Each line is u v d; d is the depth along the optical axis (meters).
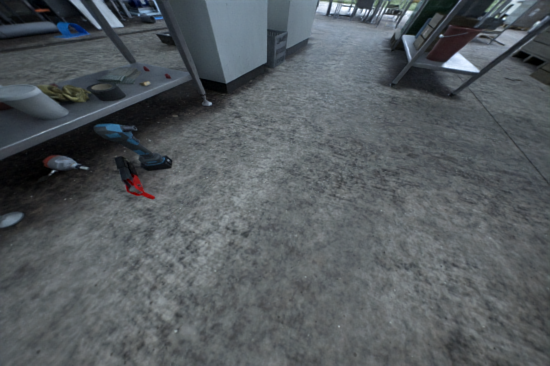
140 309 0.400
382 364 0.366
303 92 1.284
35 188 0.594
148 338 0.369
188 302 0.414
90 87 0.614
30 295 0.404
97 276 0.437
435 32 1.104
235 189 0.647
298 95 1.243
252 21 1.028
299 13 1.653
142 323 0.384
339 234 0.555
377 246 0.537
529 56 2.490
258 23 1.089
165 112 0.973
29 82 1.105
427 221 0.609
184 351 0.360
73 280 0.428
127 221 0.538
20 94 0.458
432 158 0.853
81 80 0.743
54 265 0.447
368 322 0.411
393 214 0.620
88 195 0.589
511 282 0.493
